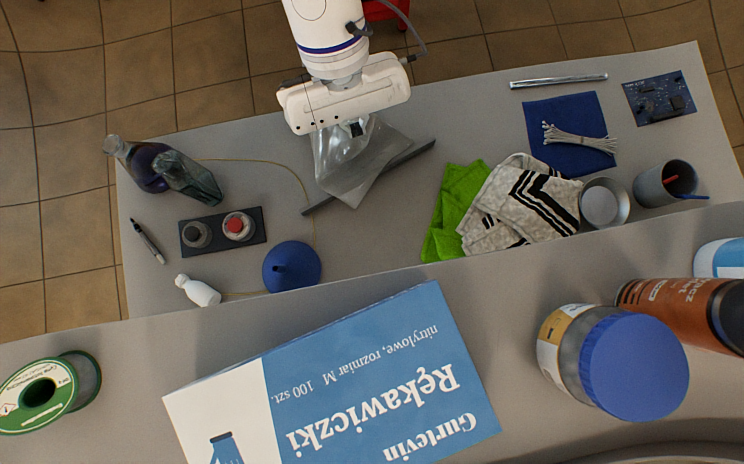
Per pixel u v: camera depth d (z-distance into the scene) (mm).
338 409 296
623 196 782
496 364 358
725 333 239
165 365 362
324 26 500
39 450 354
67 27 1719
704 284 262
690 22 1671
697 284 268
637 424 347
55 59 1698
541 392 354
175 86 1666
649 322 260
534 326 362
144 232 807
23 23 1720
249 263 795
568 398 352
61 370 334
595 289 366
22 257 1574
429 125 829
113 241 1579
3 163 1632
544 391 354
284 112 779
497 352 360
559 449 346
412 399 296
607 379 256
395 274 371
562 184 772
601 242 372
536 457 345
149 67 1683
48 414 329
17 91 1677
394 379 299
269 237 802
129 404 358
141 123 1646
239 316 368
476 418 294
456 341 302
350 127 695
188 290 754
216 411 297
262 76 1664
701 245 369
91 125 1651
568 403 352
